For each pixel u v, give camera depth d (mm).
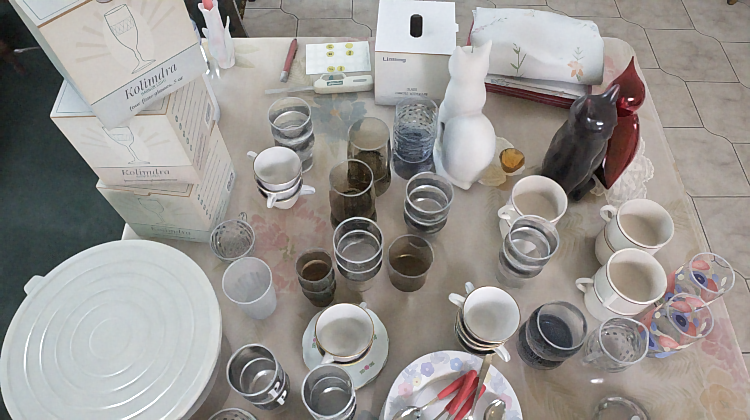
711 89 2184
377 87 1095
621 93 972
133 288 685
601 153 918
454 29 1036
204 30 1132
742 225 1850
